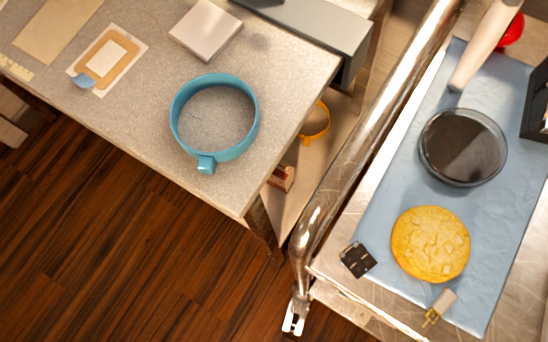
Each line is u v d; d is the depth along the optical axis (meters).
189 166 0.559
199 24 0.615
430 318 0.489
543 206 0.525
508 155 0.546
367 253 0.523
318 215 0.444
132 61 0.615
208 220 1.440
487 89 0.576
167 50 0.617
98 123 0.590
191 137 0.572
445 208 0.533
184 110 0.585
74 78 0.606
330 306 1.041
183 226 1.442
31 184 1.537
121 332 1.355
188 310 1.357
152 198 1.481
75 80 0.602
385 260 0.520
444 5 0.505
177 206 1.465
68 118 1.606
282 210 1.118
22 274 1.440
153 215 1.463
